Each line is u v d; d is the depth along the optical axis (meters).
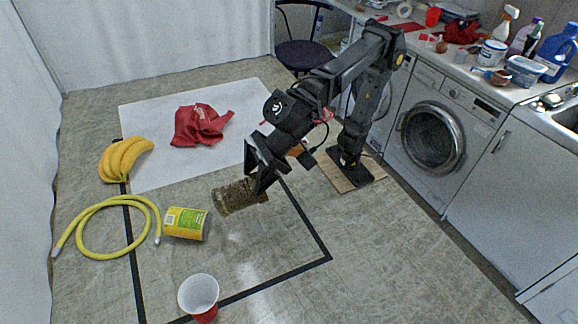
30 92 0.949
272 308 0.680
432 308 0.691
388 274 0.747
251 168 0.727
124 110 1.181
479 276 0.750
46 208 0.816
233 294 0.698
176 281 0.714
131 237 0.791
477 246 1.801
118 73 1.301
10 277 0.554
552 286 1.403
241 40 1.455
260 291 0.706
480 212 1.646
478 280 0.742
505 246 1.567
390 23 1.935
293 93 0.607
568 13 1.534
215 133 1.057
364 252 0.787
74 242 0.774
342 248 0.793
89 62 1.216
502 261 1.608
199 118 1.041
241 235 0.809
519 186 1.411
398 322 0.667
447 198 1.869
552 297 1.418
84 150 1.015
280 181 0.950
